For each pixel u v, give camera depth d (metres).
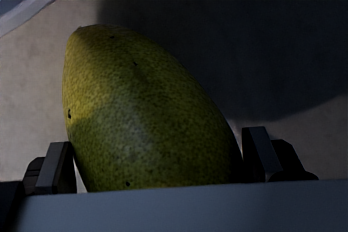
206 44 0.250
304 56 0.241
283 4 0.241
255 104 0.248
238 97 0.249
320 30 0.238
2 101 0.275
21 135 0.274
